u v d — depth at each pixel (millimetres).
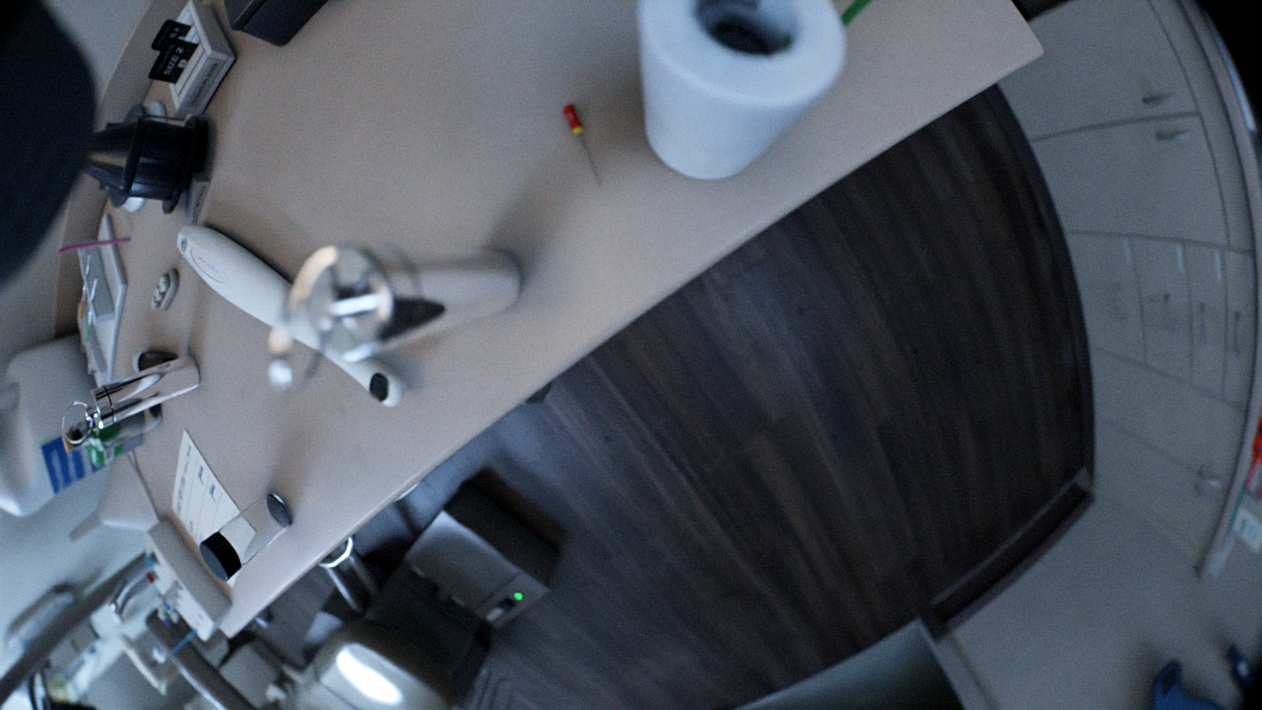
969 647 917
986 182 752
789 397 1019
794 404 1023
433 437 174
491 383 163
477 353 160
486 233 146
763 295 950
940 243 839
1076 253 628
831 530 1127
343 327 71
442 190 141
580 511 1181
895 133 116
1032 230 759
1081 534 792
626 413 1076
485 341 158
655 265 144
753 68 59
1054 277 783
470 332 158
